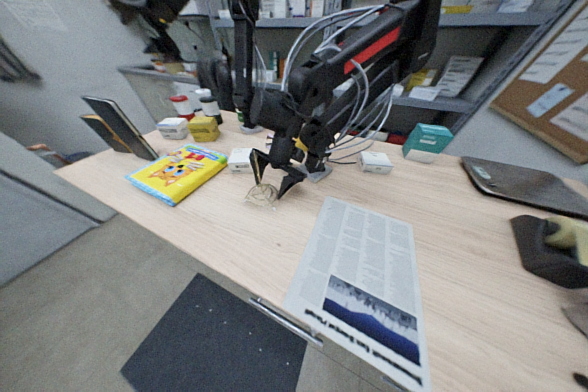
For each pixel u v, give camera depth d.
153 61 1.684
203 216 0.350
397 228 0.333
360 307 0.234
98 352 0.795
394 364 0.194
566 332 0.217
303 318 0.223
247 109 0.571
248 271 0.269
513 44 0.868
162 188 0.367
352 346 0.205
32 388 0.712
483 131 0.869
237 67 0.513
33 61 1.390
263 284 0.255
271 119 0.269
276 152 0.322
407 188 0.424
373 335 0.212
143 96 2.082
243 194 0.400
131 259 1.126
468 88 1.123
